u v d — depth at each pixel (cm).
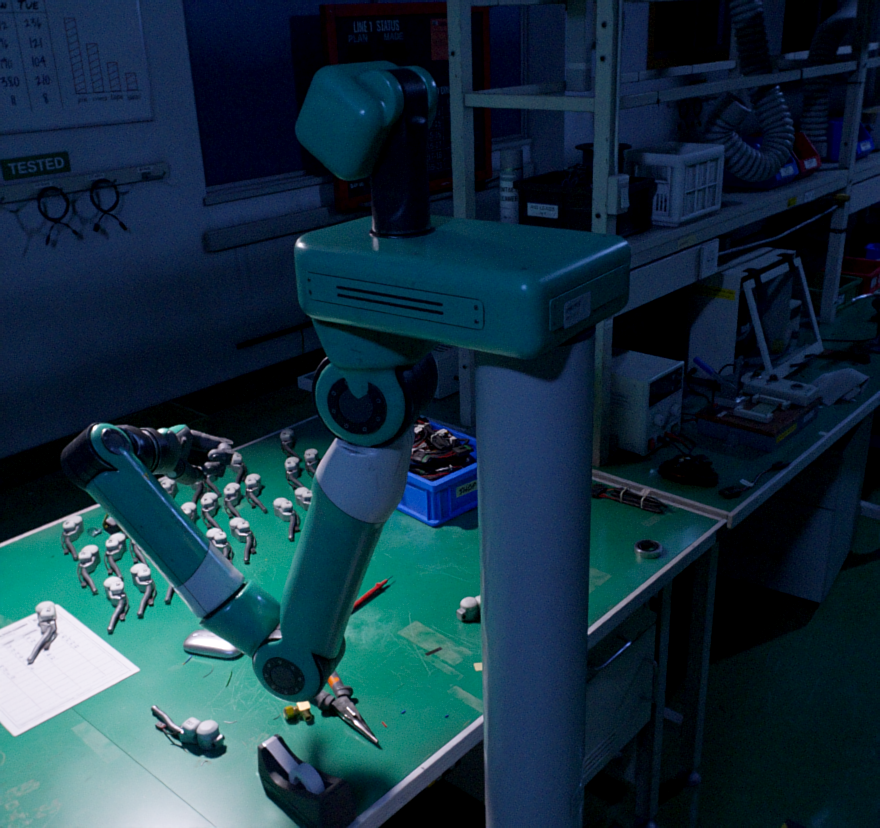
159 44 415.3
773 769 246.7
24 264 393.6
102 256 418.5
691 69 297.8
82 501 397.0
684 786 242.3
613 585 182.4
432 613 175.7
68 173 398.5
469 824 233.0
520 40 598.8
